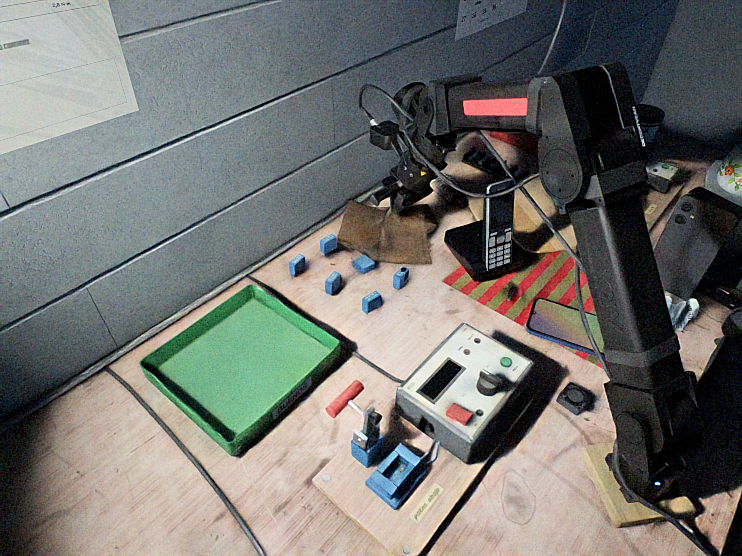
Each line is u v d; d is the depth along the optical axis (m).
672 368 0.494
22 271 0.572
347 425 0.642
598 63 1.777
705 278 0.837
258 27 0.663
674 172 1.015
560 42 1.441
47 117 0.519
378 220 0.933
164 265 0.722
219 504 0.568
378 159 1.011
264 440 0.626
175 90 0.614
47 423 0.642
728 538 1.279
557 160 0.481
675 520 0.530
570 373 0.702
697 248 0.751
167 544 0.537
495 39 1.150
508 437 0.630
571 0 1.367
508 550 0.534
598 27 1.616
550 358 0.722
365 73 0.865
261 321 0.766
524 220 0.956
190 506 0.566
